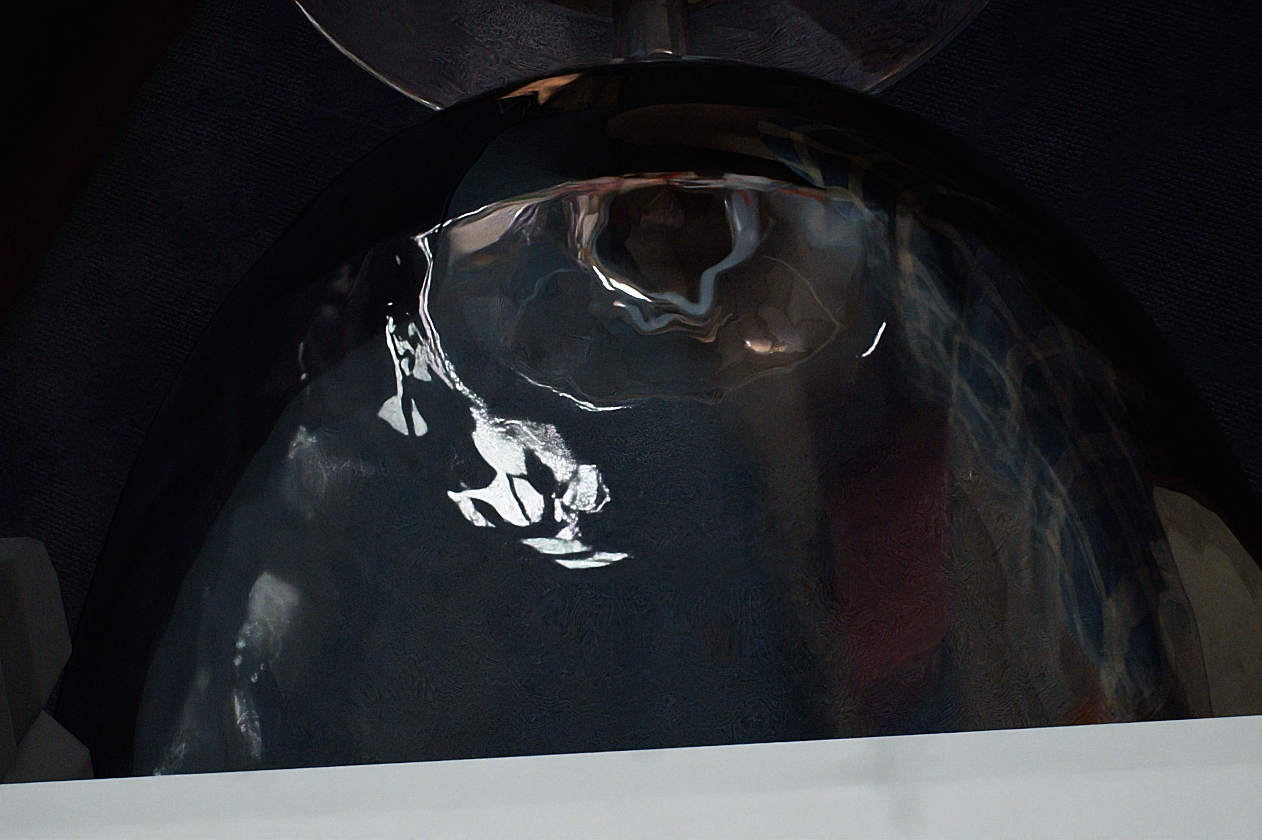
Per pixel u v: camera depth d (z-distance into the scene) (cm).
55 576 12.1
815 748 6.9
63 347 109.8
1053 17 98.7
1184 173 95.5
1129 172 96.2
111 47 126.5
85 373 109.1
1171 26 96.9
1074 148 97.2
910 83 100.1
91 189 111.7
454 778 6.8
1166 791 6.4
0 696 11.0
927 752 6.8
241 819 6.6
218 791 6.9
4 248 126.1
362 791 6.8
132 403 108.0
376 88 107.2
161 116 110.6
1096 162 96.7
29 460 109.2
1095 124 97.1
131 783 7.0
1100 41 97.8
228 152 108.9
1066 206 96.8
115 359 108.8
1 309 125.4
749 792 6.5
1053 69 98.2
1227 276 94.1
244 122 109.1
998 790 6.4
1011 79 98.7
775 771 6.7
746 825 6.4
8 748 11.1
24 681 11.6
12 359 110.7
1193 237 94.8
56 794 6.9
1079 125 97.3
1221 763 6.5
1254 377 93.2
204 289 107.9
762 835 6.3
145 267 109.2
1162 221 95.3
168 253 108.8
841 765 6.7
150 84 111.9
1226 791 6.4
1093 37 97.9
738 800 6.5
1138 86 96.9
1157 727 6.9
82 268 110.4
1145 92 96.7
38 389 109.8
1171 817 6.3
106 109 125.9
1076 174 96.9
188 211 108.9
